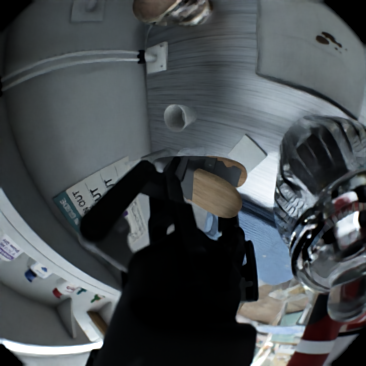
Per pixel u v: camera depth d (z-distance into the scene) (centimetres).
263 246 29.9
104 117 27.5
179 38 18.0
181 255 5.7
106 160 33.1
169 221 8.1
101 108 25.7
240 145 23.9
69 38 9.5
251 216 27.7
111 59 16.6
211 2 8.1
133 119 34.6
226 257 7.9
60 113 18.4
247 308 266.8
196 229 6.8
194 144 32.3
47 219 17.5
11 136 10.0
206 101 24.4
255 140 22.3
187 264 5.3
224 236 11.6
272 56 10.6
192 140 32.1
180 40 18.2
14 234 7.2
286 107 15.2
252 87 17.2
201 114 26.8
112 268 46.7
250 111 20.0
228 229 11.8
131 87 29.0
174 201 7.2
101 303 50.8
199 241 6.5
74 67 15.2
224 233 11.9
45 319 14.0
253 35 10.5
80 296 36.9
